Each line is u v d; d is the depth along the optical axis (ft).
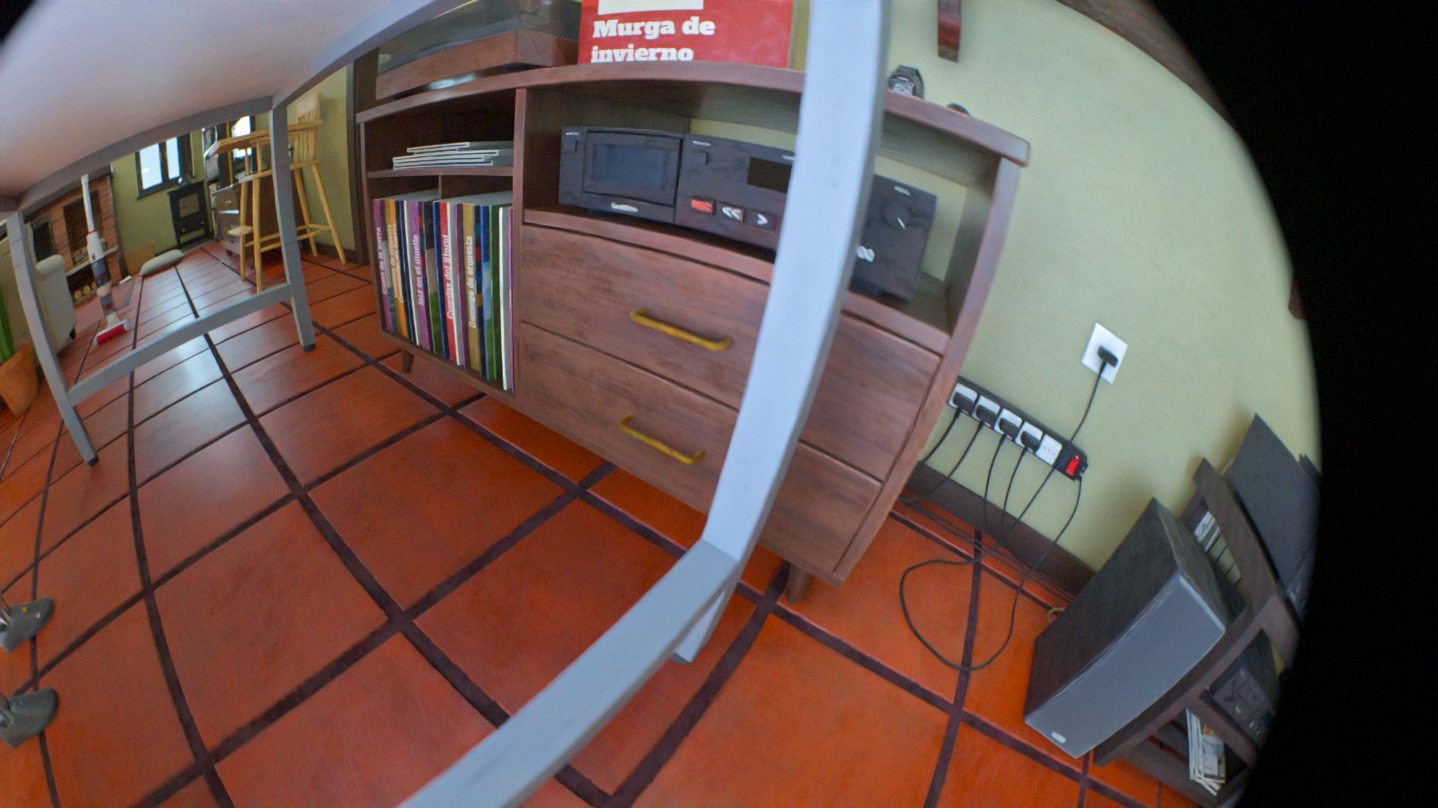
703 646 1.764
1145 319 1.091
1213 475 0.717
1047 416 1.858
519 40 1.423
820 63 0.550
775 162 1.143
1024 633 1.770
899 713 1.537
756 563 2.228
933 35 1.203
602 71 1.235
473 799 0.753
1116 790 0.771
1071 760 1.070
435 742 1.444
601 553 2.238
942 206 1.813
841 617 1.965
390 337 3.204
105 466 2.347
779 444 1.047
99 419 2.853
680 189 1.395
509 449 2.844
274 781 1.167
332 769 1.274
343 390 3.291
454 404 3.197
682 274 1.522
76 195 6.085
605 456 2.266
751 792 1.341
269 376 3.463
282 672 1.541
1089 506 1.771
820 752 1.445
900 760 1.361
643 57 1.497
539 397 2.360
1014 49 0.899
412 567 2.078
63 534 1.739
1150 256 0.902
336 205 6.121
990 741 1.324
